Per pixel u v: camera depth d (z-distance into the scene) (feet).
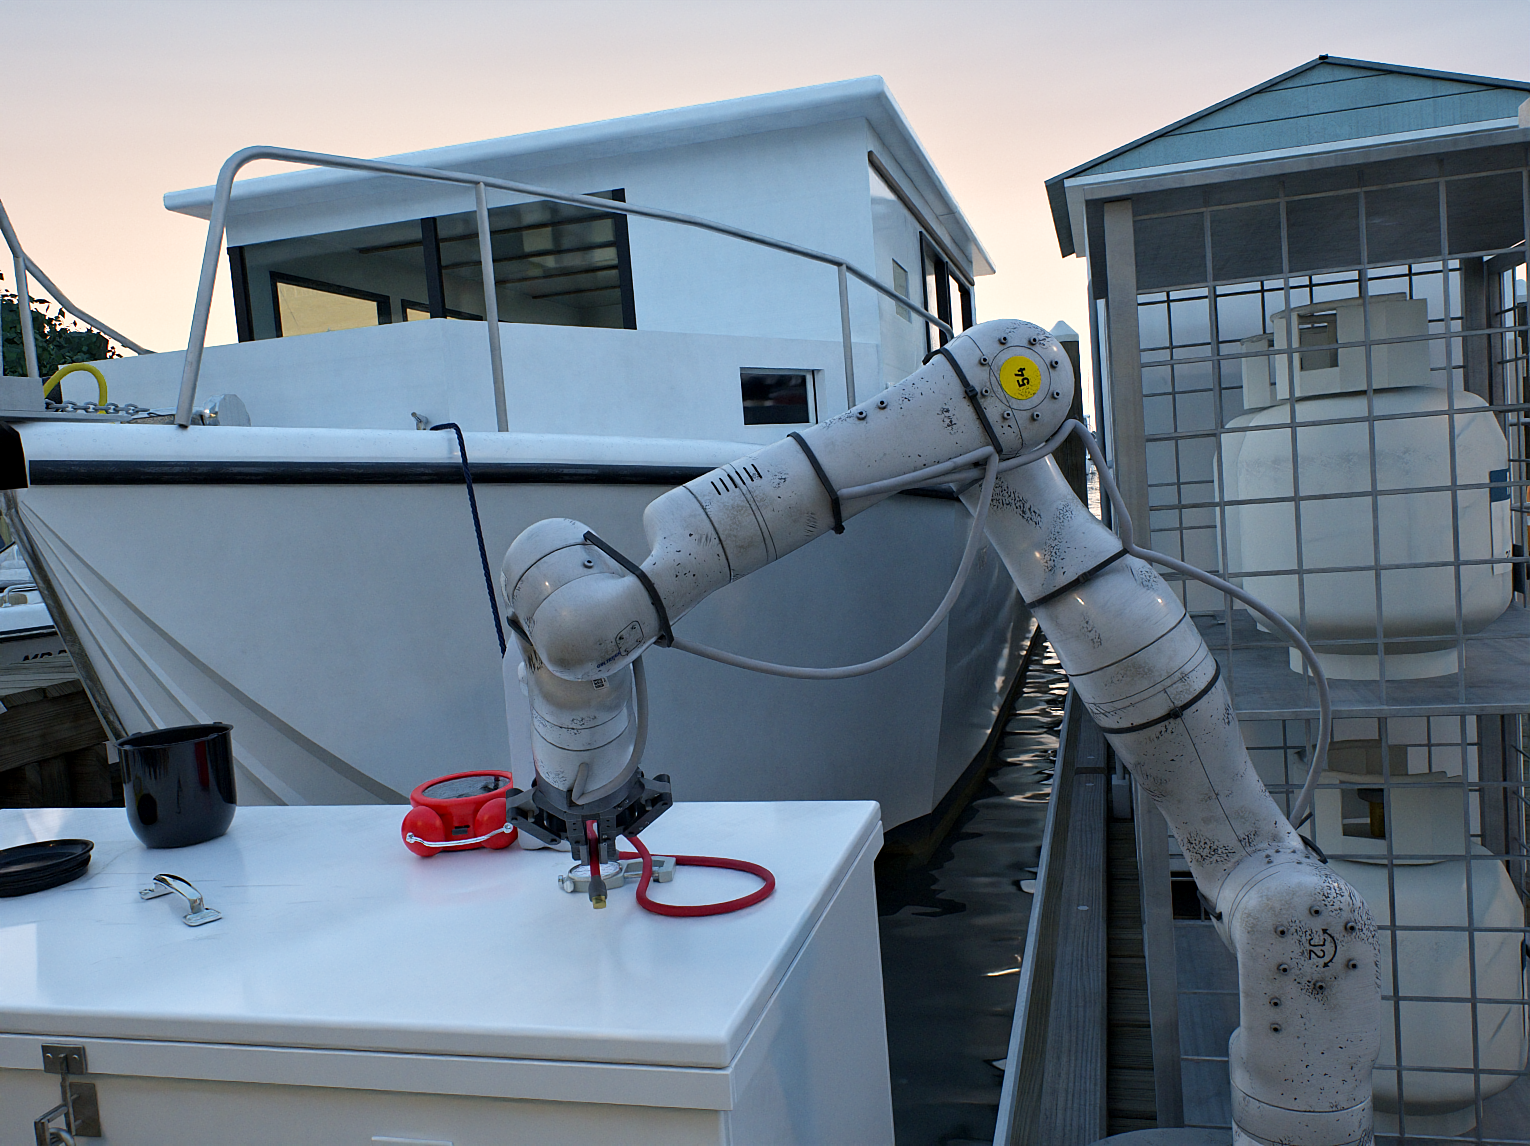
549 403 8.987
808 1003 3.211
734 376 10.575
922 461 2.606
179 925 3.401
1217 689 2.768
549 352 8.994
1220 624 6.741
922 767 12.407
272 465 7.257
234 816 4.605
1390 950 4.836
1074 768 12.224
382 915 3.347
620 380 9.539
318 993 2.839
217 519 7.245
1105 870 8.517
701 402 10.248
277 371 8.571
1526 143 4.108
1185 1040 6.023
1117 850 9.590
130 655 7.270
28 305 9.172
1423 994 4.815
